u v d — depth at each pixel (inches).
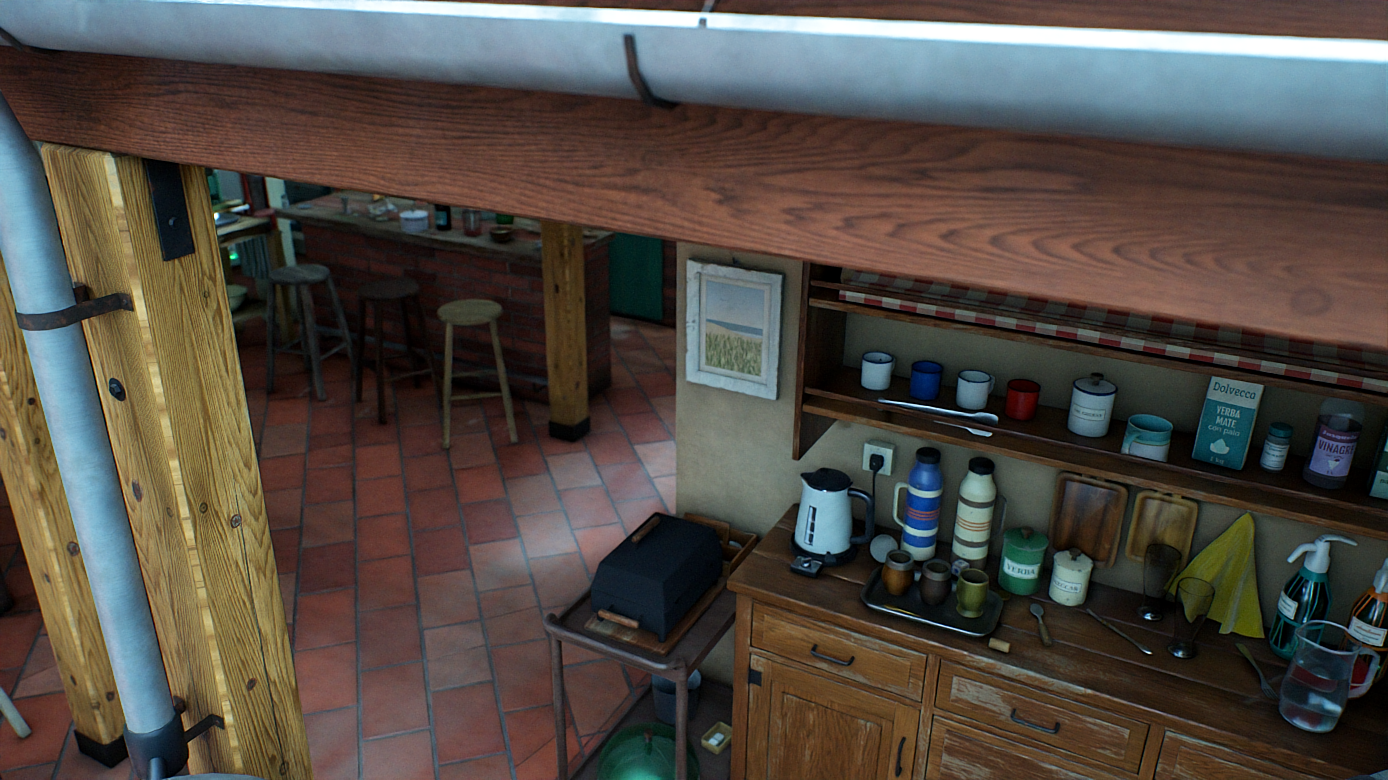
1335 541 94.23
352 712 138.28
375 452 206.79
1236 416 88.53
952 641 96.93
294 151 47.30
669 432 216.91
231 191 308.14
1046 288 33.62
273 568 69.50
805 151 35.82
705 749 125.92
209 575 64.87
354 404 227.45
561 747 115.77
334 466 201.45
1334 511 83.96
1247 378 81.87
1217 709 88.83
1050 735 95.08
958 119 27.55
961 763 100.90
